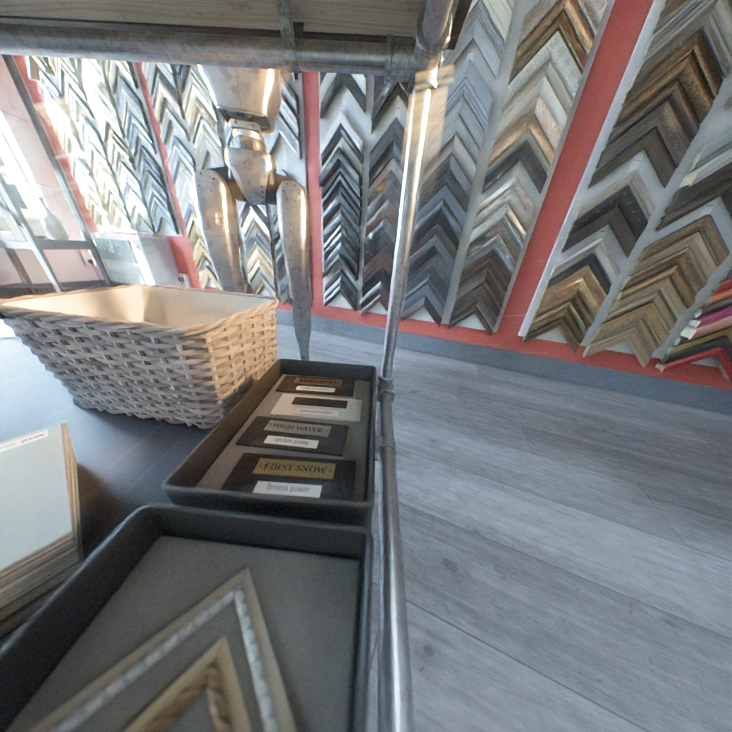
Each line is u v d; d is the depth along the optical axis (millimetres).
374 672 306
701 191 727
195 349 272
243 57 309
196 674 113
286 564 157
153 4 312
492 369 1195
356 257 1217
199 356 277
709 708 298
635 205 786
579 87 742
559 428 795
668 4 625
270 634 128
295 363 376
